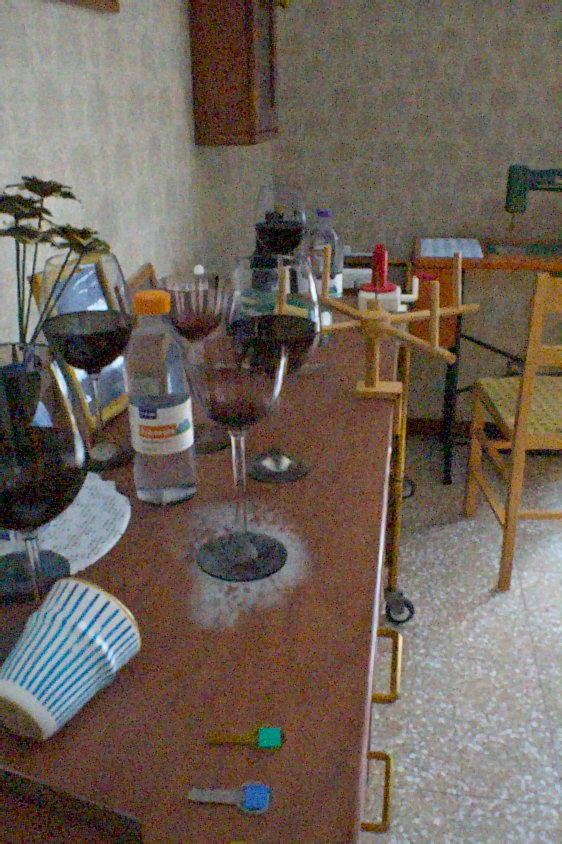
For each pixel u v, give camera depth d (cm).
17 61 95.0
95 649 49.6
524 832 138.7
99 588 51.7
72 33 109.8
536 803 144.5
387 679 176.7
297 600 62.7
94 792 45.4
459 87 253.0
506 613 198.4
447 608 200.8
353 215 274.8
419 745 158.4
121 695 52.9
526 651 184.6
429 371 292.6
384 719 165.3
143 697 52.7
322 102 261.8
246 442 91.3
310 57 256.9
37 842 42.2
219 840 42.3
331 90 259.8
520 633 190.9
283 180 274.0
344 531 72.5
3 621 60.6
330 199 274.0
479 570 216.5
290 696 52.6
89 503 77.8
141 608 62.0
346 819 43.5
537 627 192.9
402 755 156.0
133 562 68.1
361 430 94.0
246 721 50.6
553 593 205.9
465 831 139.2
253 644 57.7
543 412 202.3
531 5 240.3
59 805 43.4
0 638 58.6
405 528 238.1
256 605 62.2
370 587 64.2
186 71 165.5
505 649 185.5
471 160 261.3
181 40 160.7
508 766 152.8
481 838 137.8
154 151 148.0
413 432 302.5
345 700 52.2
